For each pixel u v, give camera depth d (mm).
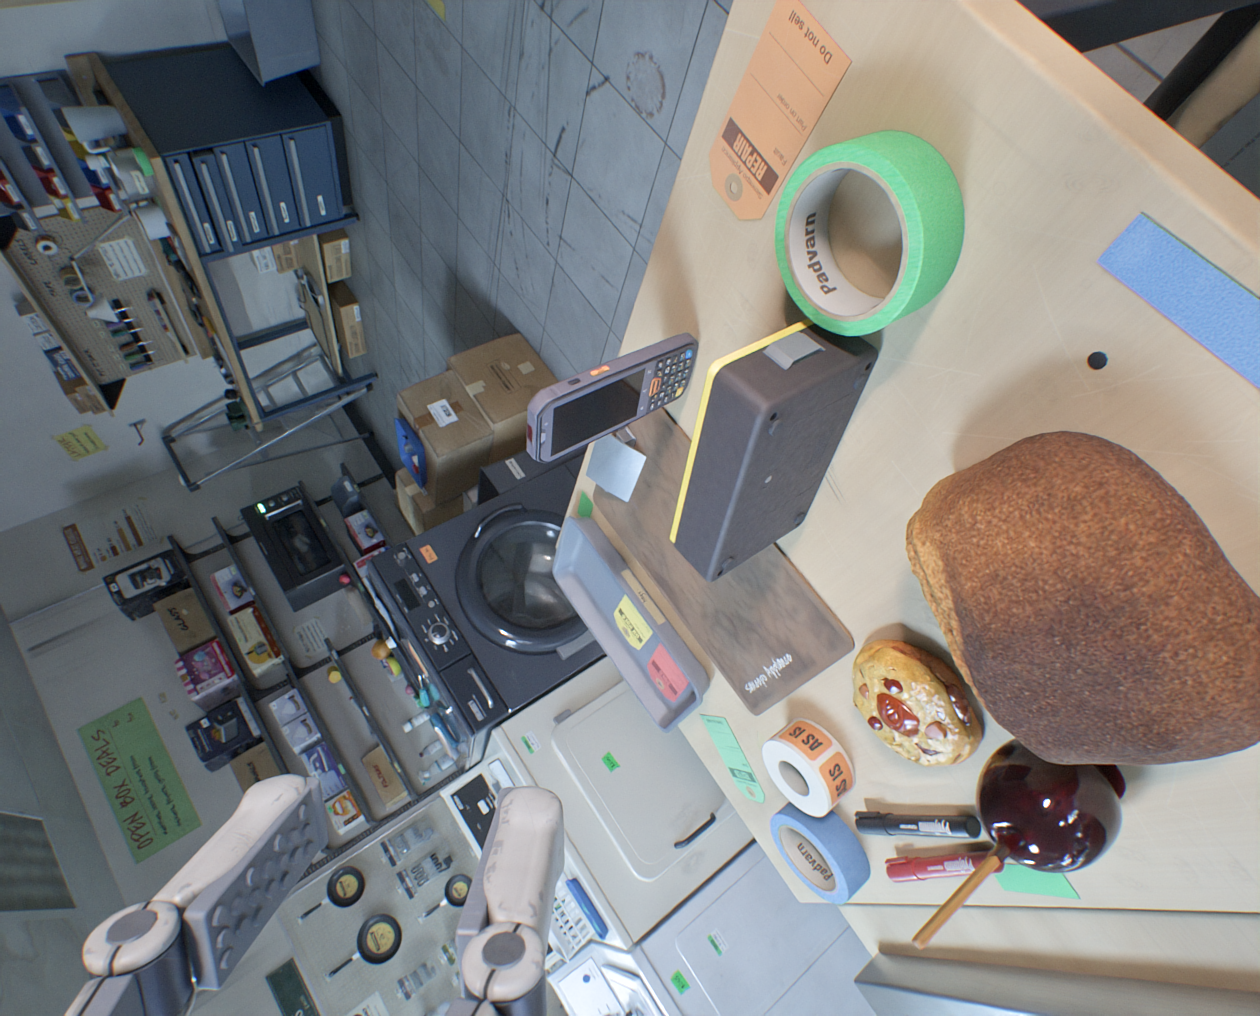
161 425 5122
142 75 3174
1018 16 315
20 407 4339
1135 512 308
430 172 2868
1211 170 289
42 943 3230
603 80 1806
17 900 3226
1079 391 342
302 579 4925
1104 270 311
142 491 5388
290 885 130
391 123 2964
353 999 4255
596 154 1961
